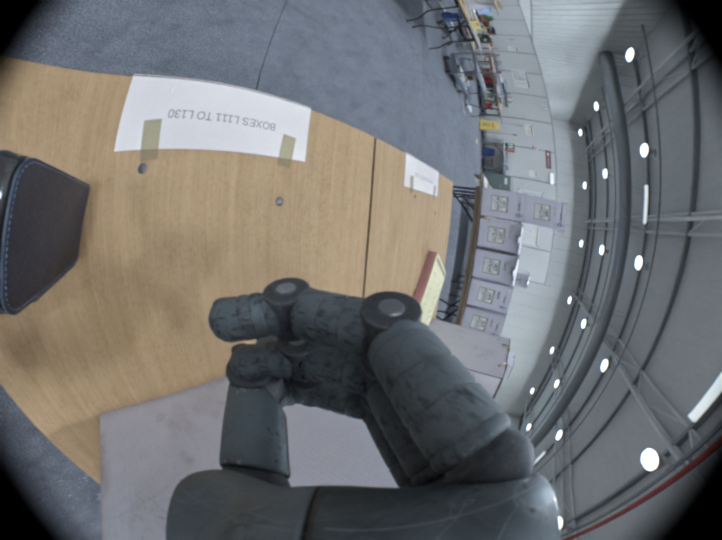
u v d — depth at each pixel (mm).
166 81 139
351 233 492
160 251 204
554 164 4800
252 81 805
